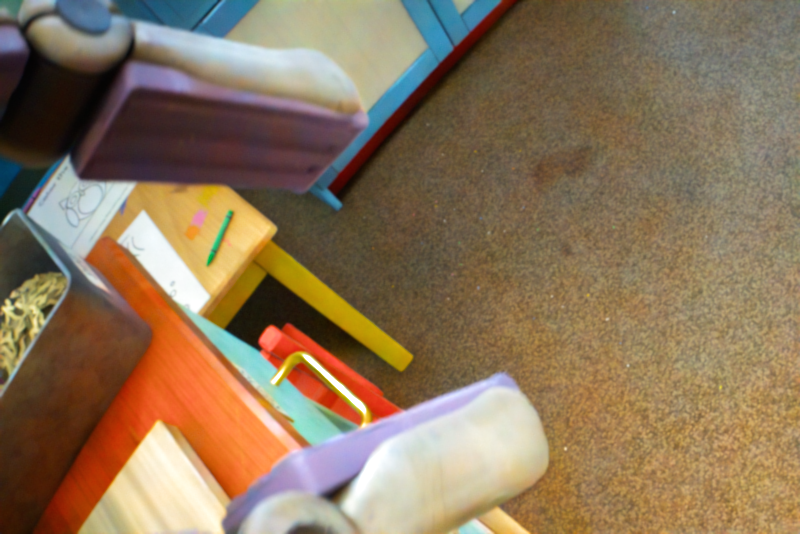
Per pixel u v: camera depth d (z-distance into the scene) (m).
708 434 1.290
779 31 1.561
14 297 0.438
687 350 1.350
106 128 0.063
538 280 1.460
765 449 1.261
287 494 0.055
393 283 1.530
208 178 0.081
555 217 1.503
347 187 1.652
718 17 1.608
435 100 1.689
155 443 0.406
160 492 0.393
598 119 1.568
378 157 1.664
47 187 1.151
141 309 0.471
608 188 1.501
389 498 0.064
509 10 1.749
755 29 1.575
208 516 0.381
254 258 0.985
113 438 0.439
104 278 0.486
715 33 1.592
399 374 1.453
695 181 1.467
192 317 0.557
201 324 0.562
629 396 1.342
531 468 0.083
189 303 0.959
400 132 1.676
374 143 1.659
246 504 0.062
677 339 1.361
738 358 1.326
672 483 1.274
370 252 1.572
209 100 0.070
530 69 1.661
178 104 0.067
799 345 1.311
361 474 0.063
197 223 1.012
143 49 0.063
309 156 0.090
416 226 1.569
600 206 1.490
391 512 0.064
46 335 0.378
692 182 1.467
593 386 1.362
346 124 0.090
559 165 1.546
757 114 1.494
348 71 1.424
